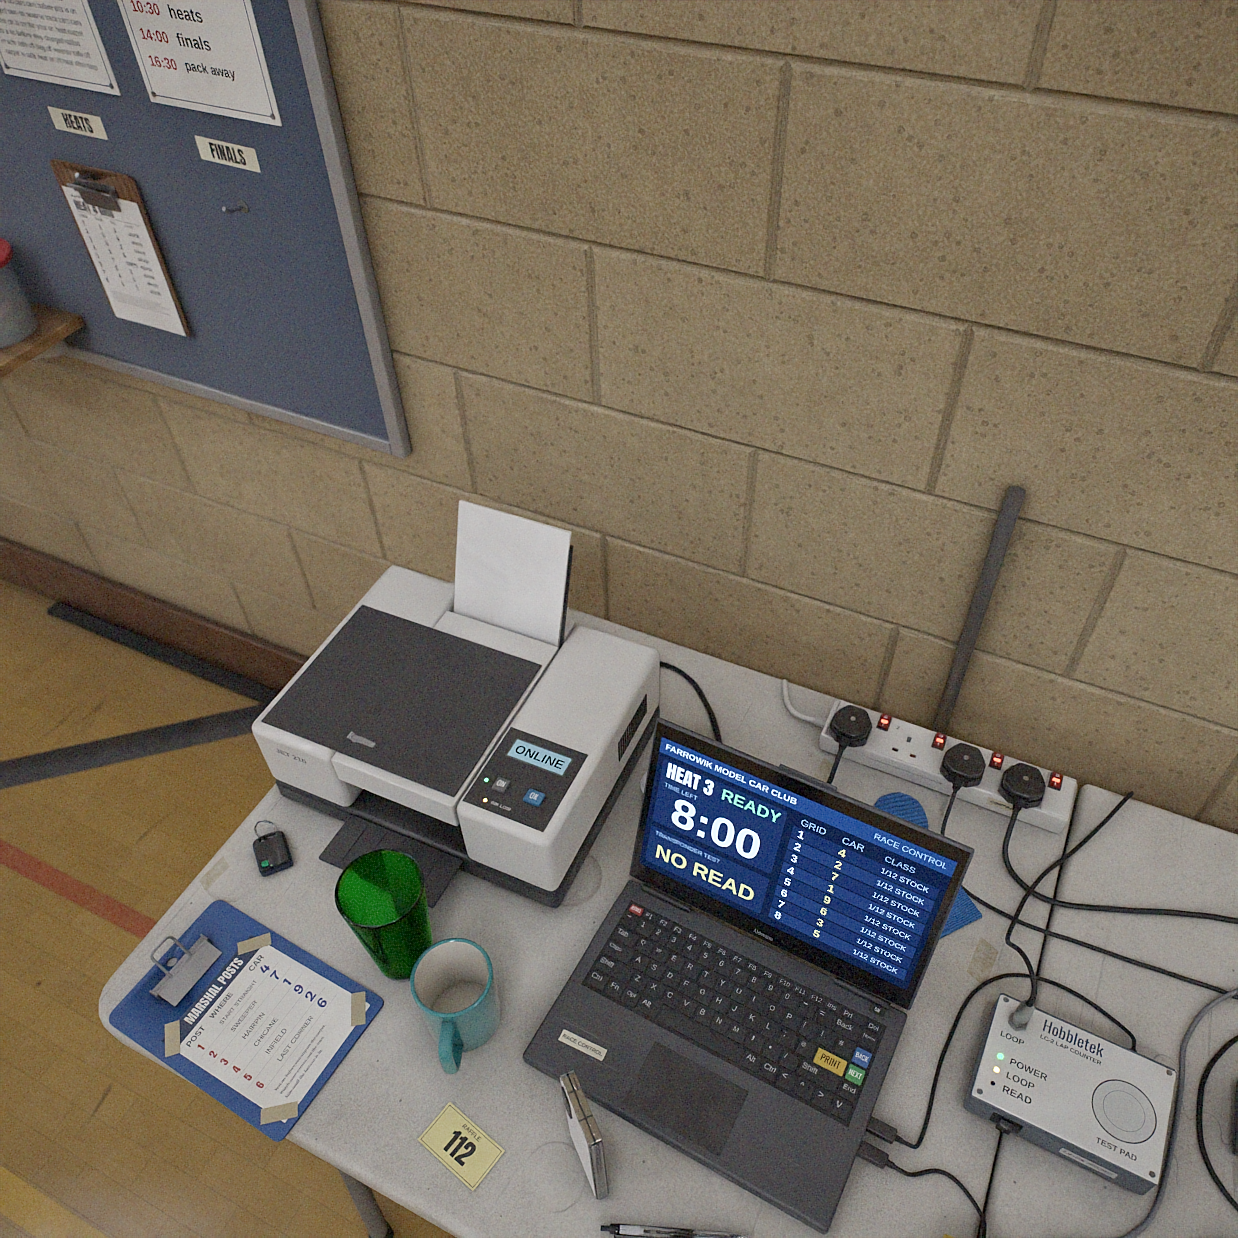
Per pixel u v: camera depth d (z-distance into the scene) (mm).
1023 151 937
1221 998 1067
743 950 1105
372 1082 1038
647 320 1245
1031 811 1204
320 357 1531
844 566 1369
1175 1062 1033
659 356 1274
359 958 1129
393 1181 975
